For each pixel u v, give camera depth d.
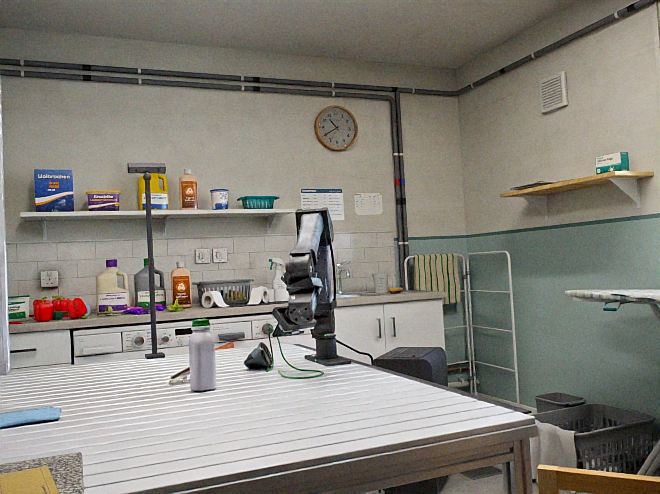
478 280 4.368
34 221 3.381
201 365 1.426
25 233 3.361
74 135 3.486
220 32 3.608
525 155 3.871
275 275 3.717
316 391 1.366
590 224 3.403
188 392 1.433
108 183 3.543
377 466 0.927
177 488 0.816
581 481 0.839
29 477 0.593
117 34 3.556
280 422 1.108
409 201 4.315
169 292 3.632
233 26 3.530
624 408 3.177
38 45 3.439
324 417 1.134
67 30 3.461
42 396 1.480
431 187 4.392
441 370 2.946
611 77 3.237
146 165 2.087
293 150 3.998
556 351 3.680
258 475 0.860
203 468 0.871
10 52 3.381
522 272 3.935
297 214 1.694
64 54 3.489
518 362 4.001
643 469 2.725
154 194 3.478
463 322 4.435
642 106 3.068
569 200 3.541
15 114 3.374
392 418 1.094
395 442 0.947
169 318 3.032
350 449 0.923
